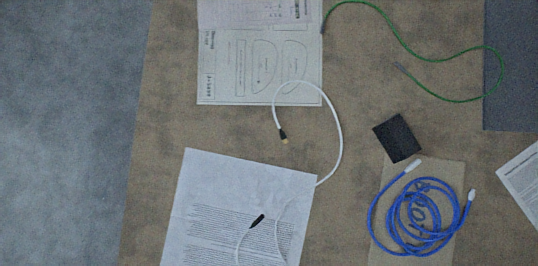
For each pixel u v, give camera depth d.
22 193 1.626
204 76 0.789
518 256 0.769
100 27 1.670
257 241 0.769
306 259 0.768
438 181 0.770
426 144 0.782
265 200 0.774
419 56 0.787
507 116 0.780
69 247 1.613
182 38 0.794
